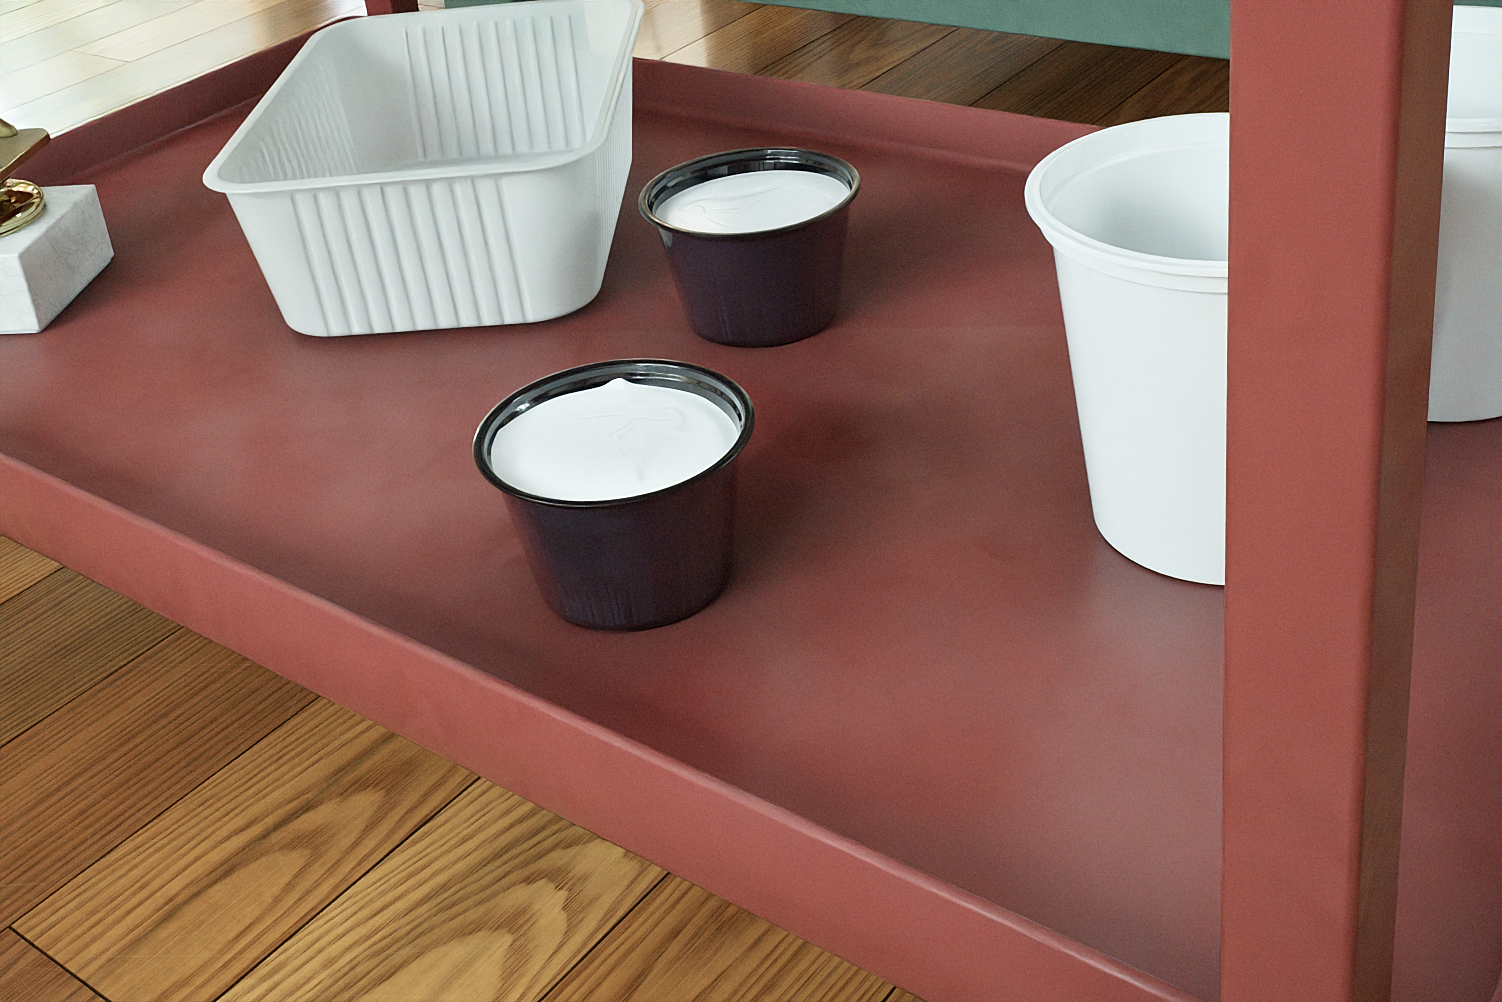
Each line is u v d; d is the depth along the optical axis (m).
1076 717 0.418
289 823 0.608
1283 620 0.242
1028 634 0.447
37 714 0.680
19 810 0.631
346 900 0.572
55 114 1.334
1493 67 0.531
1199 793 0.391
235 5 1.544
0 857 0.611
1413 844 0.371
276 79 0.902
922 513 0.500
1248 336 0.228
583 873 0.570
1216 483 0.439
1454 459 0.493
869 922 0.363
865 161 0.732
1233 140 0.219
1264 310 0.225
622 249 0.684
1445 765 0.390
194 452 0.582
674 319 0.626
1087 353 0.448
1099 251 0.418
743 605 0.472
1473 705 0.405
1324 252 0.217
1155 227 0.490
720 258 0.580
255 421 0.596
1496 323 0.490
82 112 1.330
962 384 0.561
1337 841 0.252
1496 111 0.534
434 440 0.570
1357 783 0.246
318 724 0.654
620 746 0.395
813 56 1.243
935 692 0.432
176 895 0.584
